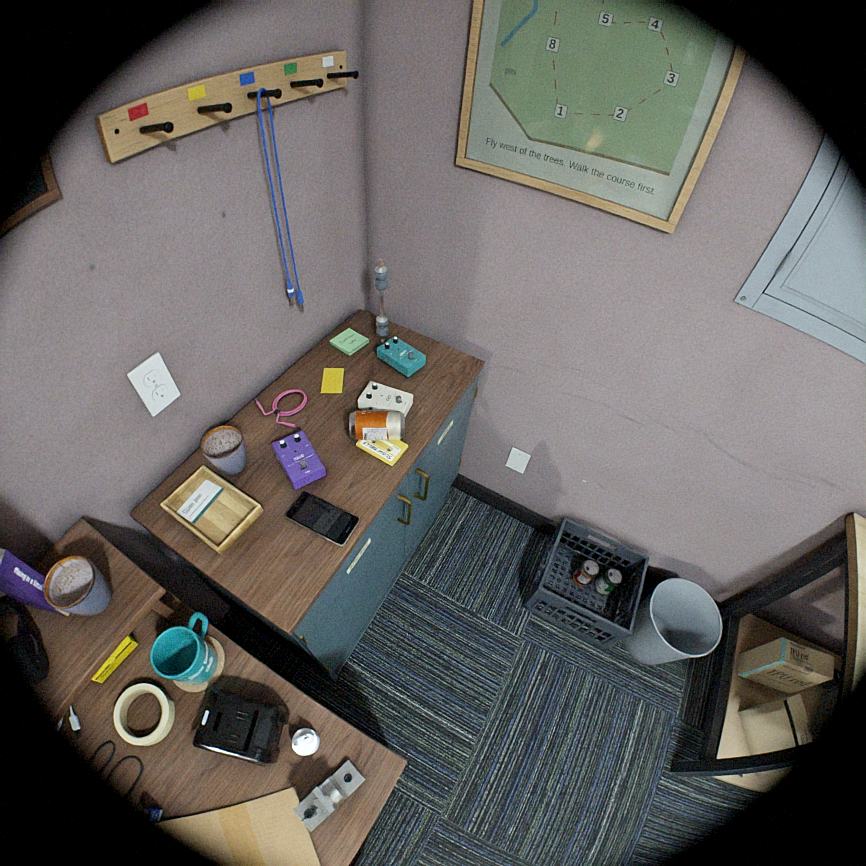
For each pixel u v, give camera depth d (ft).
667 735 4.231
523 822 3.673
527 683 4.521
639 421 3.751
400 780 3.846
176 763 1.955
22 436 1.826
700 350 3.036
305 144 2.690
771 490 3.504
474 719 4.257
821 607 4.087
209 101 1.903
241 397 3.261
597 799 3.823
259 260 2.820
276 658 4.451
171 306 2.357
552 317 3.478
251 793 1.925
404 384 3.567
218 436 2.817
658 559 4.938
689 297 2.824
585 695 4.473
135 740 1.928
